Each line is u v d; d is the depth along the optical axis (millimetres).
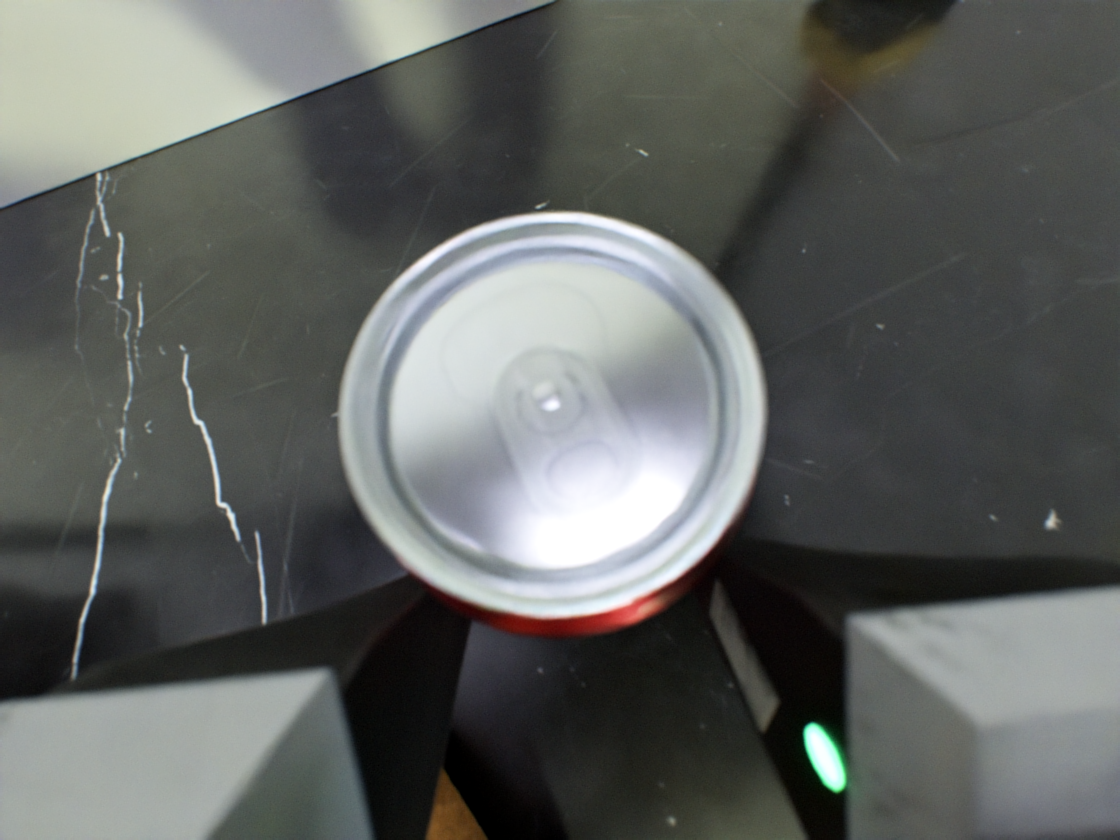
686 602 148
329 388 184
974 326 170
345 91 242
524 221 52
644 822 130
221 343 196
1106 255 175
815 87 216
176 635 157
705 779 132
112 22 189
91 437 186
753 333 177
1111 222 180
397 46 240
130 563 167
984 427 158
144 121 225
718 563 66
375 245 206
